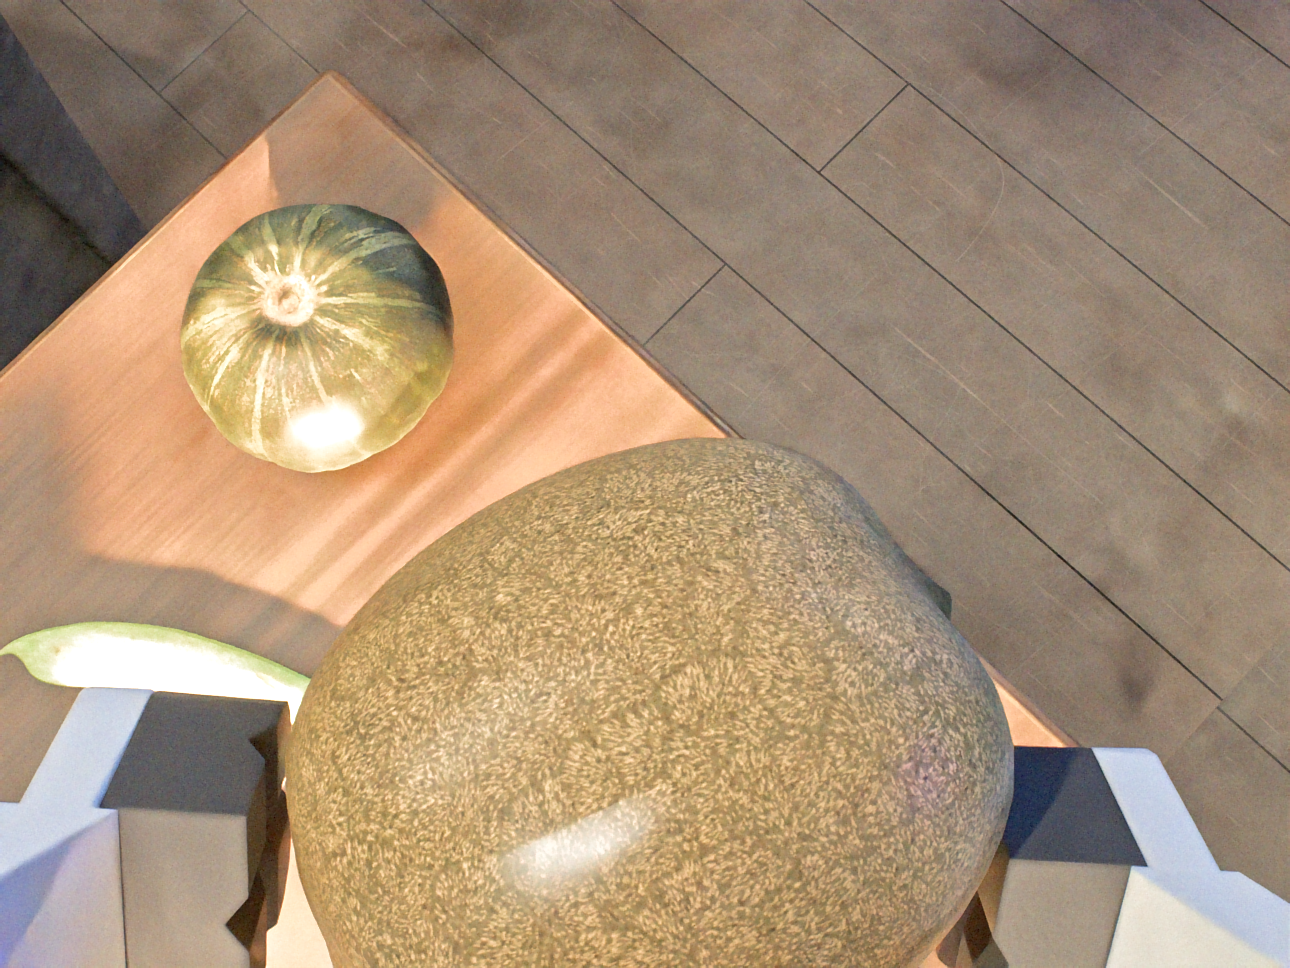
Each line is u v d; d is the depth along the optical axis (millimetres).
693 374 1450
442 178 501
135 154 1567
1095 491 1384
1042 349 1422
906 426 1417
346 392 426
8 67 1212
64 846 103
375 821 103
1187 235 1436
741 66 1524
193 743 115
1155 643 1346
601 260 1487
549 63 1546
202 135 1565
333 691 110
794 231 1475
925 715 102
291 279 433
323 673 113
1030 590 1368
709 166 1501
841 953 100
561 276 489
